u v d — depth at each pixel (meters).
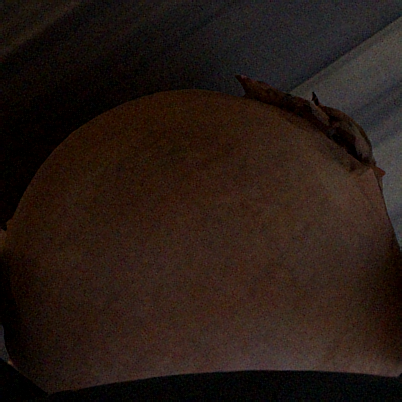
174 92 0.159
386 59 0.203
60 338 0.144
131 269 0.138
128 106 0.158
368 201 0.152
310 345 0.137
